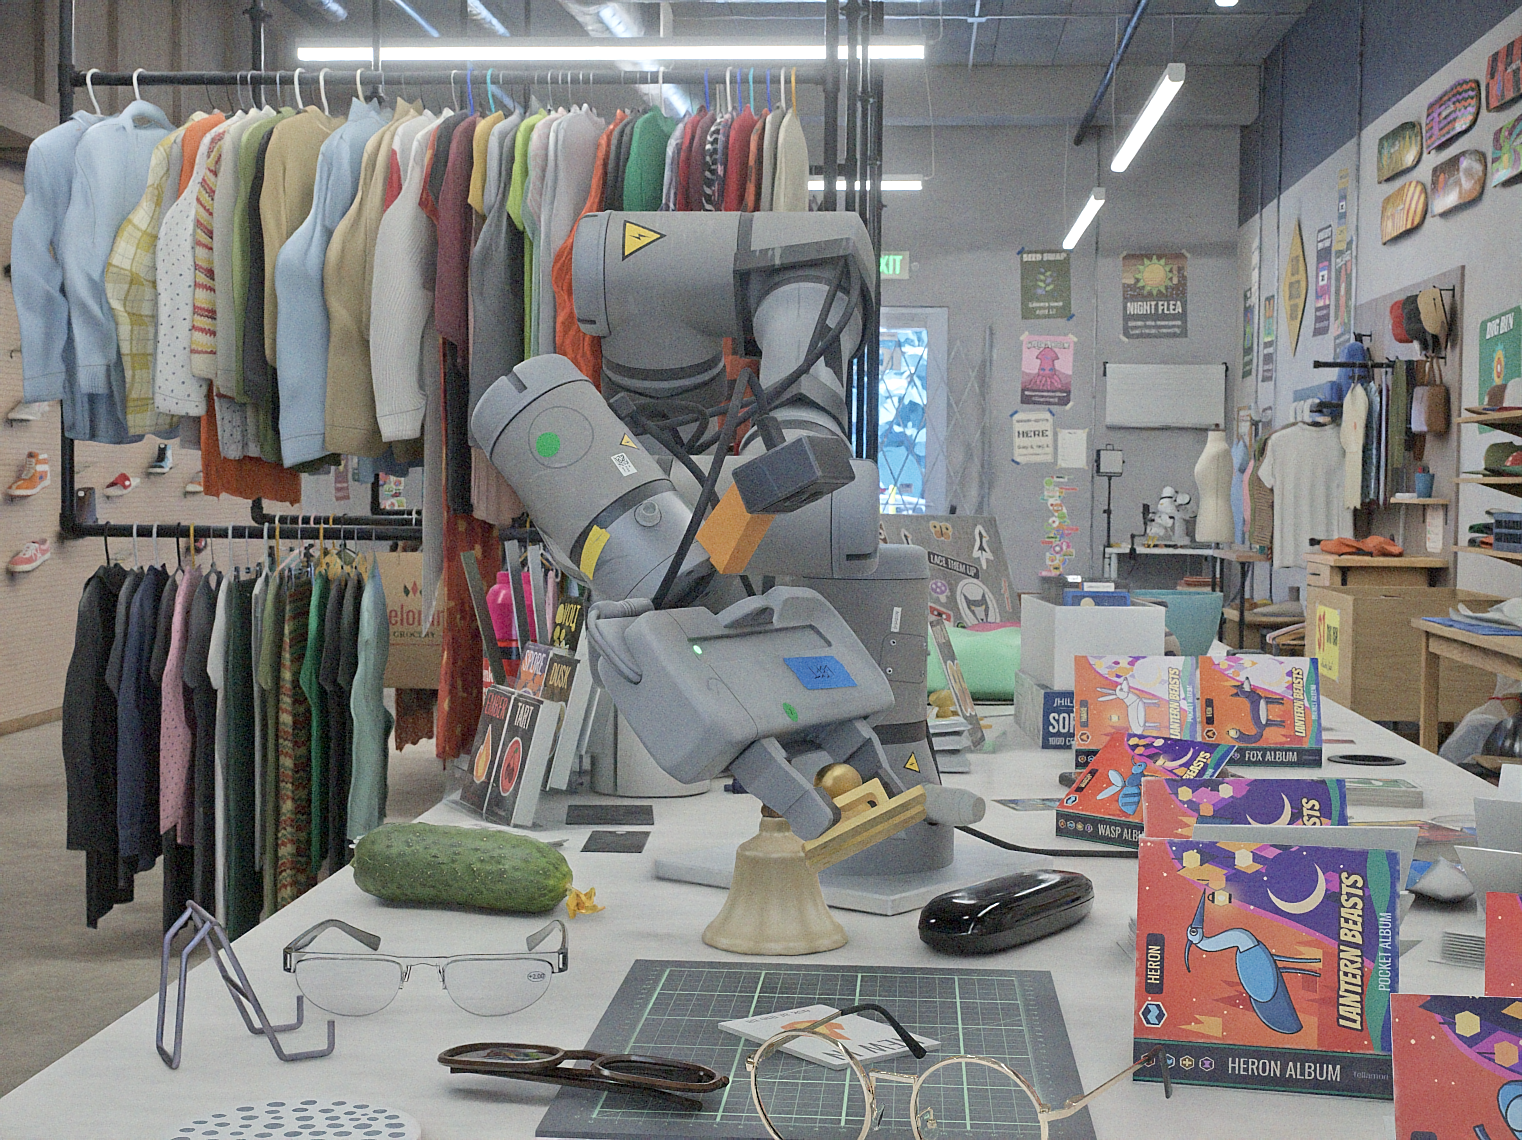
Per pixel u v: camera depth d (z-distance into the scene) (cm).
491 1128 84.2
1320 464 1038.4
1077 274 1520.7
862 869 132.6
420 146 490.3
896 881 130.8
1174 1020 91.0
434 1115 85.8
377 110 516.2
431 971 110.8
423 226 491.9
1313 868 90.8
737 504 99.1
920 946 118.1
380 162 488.3
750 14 1287.7
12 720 940.8
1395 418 942.1
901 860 133.1
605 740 173.0
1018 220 1522.1
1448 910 129.9
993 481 1531.6
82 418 511.2
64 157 504.1
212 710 516.2
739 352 126.5
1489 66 823.4
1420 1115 64.4
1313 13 1232.0
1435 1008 65.2
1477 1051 64.7
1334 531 1040.5
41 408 940.6
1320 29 1209.6
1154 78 1430.3
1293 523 1040.9
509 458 102.7
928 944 116.2
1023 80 1436.8
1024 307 1524.4
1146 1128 85.1
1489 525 745.0
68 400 507.2
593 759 174.8
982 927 114.6
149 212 494.4
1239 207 1505.8
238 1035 97.7
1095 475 1526.0
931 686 251.1
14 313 938.0
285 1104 84.6
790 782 94.0
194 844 501.0
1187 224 1513.5
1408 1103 64.5
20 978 484.9
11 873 611.8
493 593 180.6
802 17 1268.8
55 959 504.2
